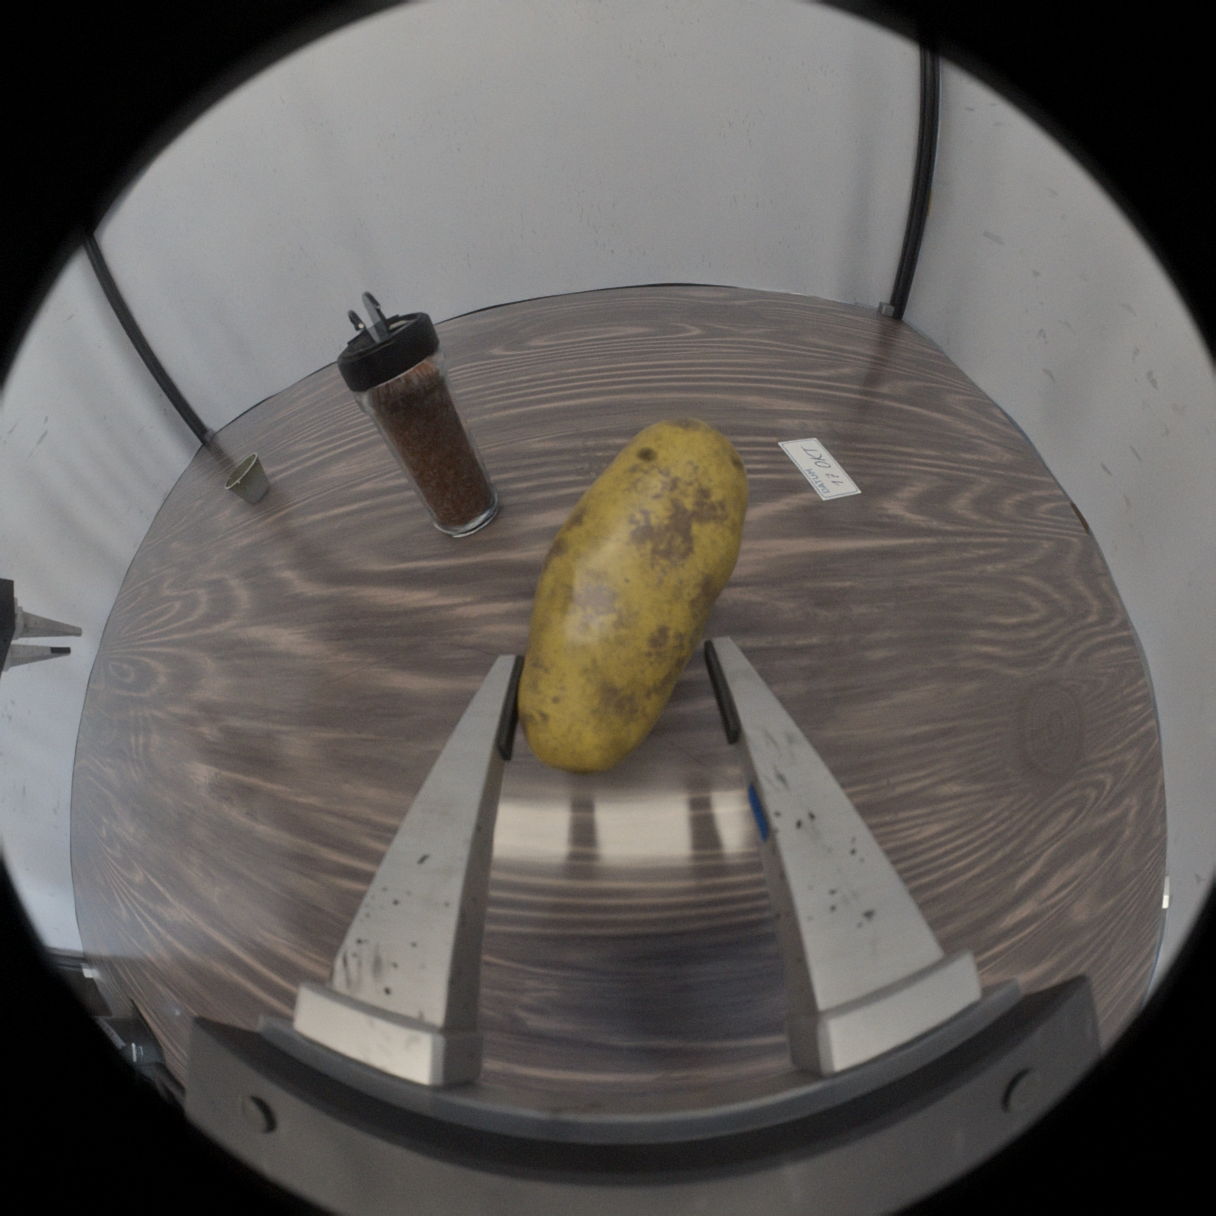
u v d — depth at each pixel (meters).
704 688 0.165
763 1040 0.090
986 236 0.145
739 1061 0.086
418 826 0.066
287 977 0.102
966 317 0.256
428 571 0.209
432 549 0.216
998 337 0.221
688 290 0.400
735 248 0.355
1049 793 0.110
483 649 0.183
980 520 0.194
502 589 0.198
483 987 0.111
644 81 0.135
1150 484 0.089
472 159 0.222
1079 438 0.164
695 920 0.122
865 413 0.249
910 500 0.204
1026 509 0.197
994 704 0.141
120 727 0.180
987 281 0.189
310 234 0.245
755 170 0.241
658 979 0.111
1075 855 0.086
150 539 0.338
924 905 0.106
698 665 0.170
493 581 0.201
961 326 0.272
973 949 0.086
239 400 0.448
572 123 0.193
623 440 0.243
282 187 0.151
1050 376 0.177
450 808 0.070
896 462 0.221
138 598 0.269
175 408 0.361
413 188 0.241
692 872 0.131
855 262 0.337
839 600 0.177
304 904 0.125
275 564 0.234
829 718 0.153
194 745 0.168
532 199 0.290
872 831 0.128
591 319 0.360
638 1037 0.098
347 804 0.151
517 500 0.226
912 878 0.114
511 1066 0.090
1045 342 0.161
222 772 0.159
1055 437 0.199
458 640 0.187
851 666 0.162
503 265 0.378
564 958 0.118
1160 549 0.090
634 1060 0.092
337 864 0.137
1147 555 0.108
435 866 0.059
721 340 0.313
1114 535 0.150
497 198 0.283
